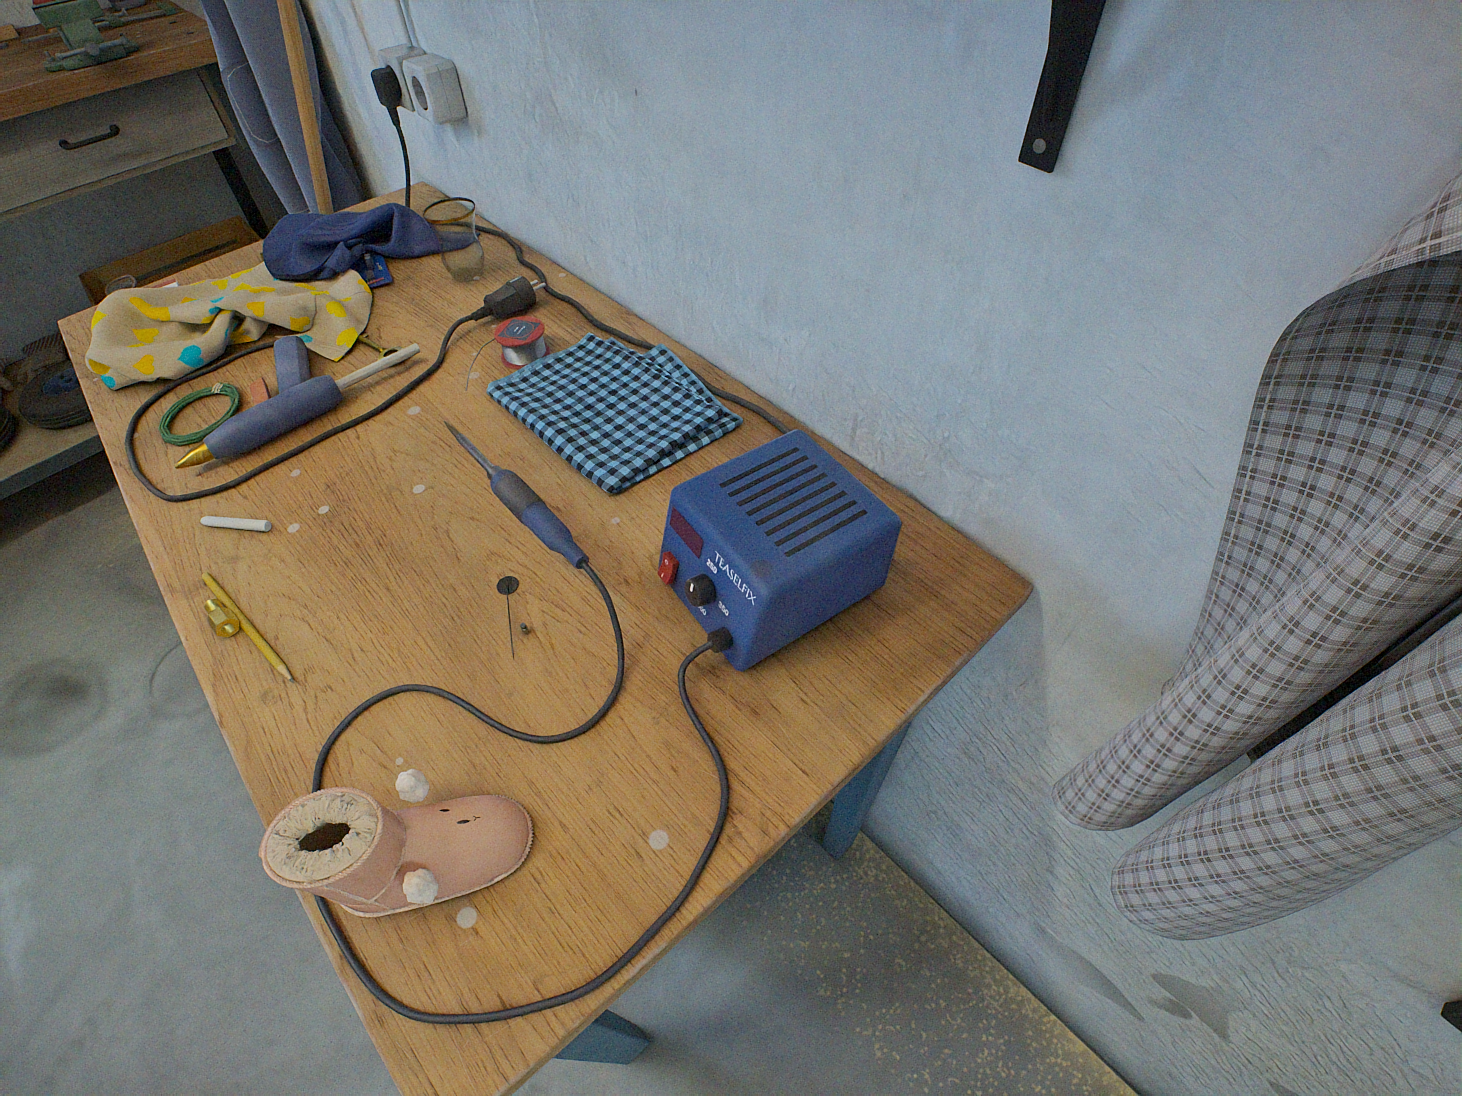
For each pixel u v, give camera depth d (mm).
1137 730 398
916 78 393
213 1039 965
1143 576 472
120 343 710
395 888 380
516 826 414
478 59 736
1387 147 255
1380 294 276
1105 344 400
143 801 1189
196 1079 933
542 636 518
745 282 622
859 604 536
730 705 484
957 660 506
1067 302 404
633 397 674
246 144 1411
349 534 580
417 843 382
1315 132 270
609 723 476
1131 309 376
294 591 543
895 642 515
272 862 341
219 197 1884
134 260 1691
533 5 612
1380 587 258
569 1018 366
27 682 1337
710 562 479
